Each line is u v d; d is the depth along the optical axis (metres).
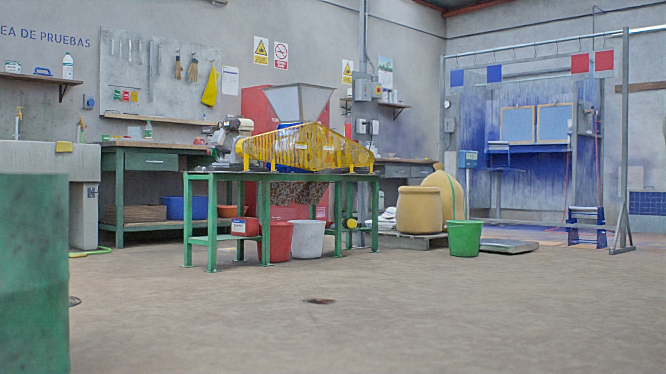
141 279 3.449
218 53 6.217
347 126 5.206
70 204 4.924
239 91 6.456
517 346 2.138
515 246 4.746
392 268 4.010
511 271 3.918
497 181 7.916
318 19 7.269
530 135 7.994
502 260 4.456
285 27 6.898
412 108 8.631
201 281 3.417
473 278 3.628
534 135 7.952
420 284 3.406
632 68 7.291
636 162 7.269
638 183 7.254
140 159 4.987
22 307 1.561
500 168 7.915
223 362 1.920
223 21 6.287
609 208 7.502
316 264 4.159
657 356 2.005
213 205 3.745
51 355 1.657
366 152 4.632
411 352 2.059
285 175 4.149
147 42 5.641
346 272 3.819
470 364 1.926
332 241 5.696
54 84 5.063
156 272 3.712
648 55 7.156
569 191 7.856
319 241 4.464
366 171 4.724
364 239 5.197
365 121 5.101
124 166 4.895
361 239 5.170
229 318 2.527
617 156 7.430
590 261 4.426
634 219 7.092
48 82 4.974
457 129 8.030
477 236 4.622
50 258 1.652
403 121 8.488
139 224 5.002
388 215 5.841
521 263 4.300
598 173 7.508
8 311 1.529
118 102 5.450
